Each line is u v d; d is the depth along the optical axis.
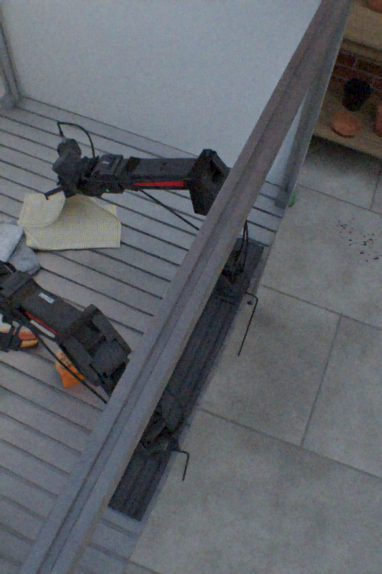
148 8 1.281
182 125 1.585
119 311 1.394
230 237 0.621
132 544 1.118
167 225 1.548
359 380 2.082
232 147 1.574
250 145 0.694
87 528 0.460
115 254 1.478
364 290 2.285
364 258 2.366
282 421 1.990
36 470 1.186
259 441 1.949
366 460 1.926
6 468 1.183
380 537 1.788
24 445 1.212
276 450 1.935
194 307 0.575
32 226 1.505
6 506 1.142
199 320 1.364
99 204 1.560
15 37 1.551
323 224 2.447
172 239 1.511
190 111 1.523
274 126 0.726
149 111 1.593
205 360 1.307
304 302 2.243
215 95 1.434
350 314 2.225
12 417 1.244
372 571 1.729
